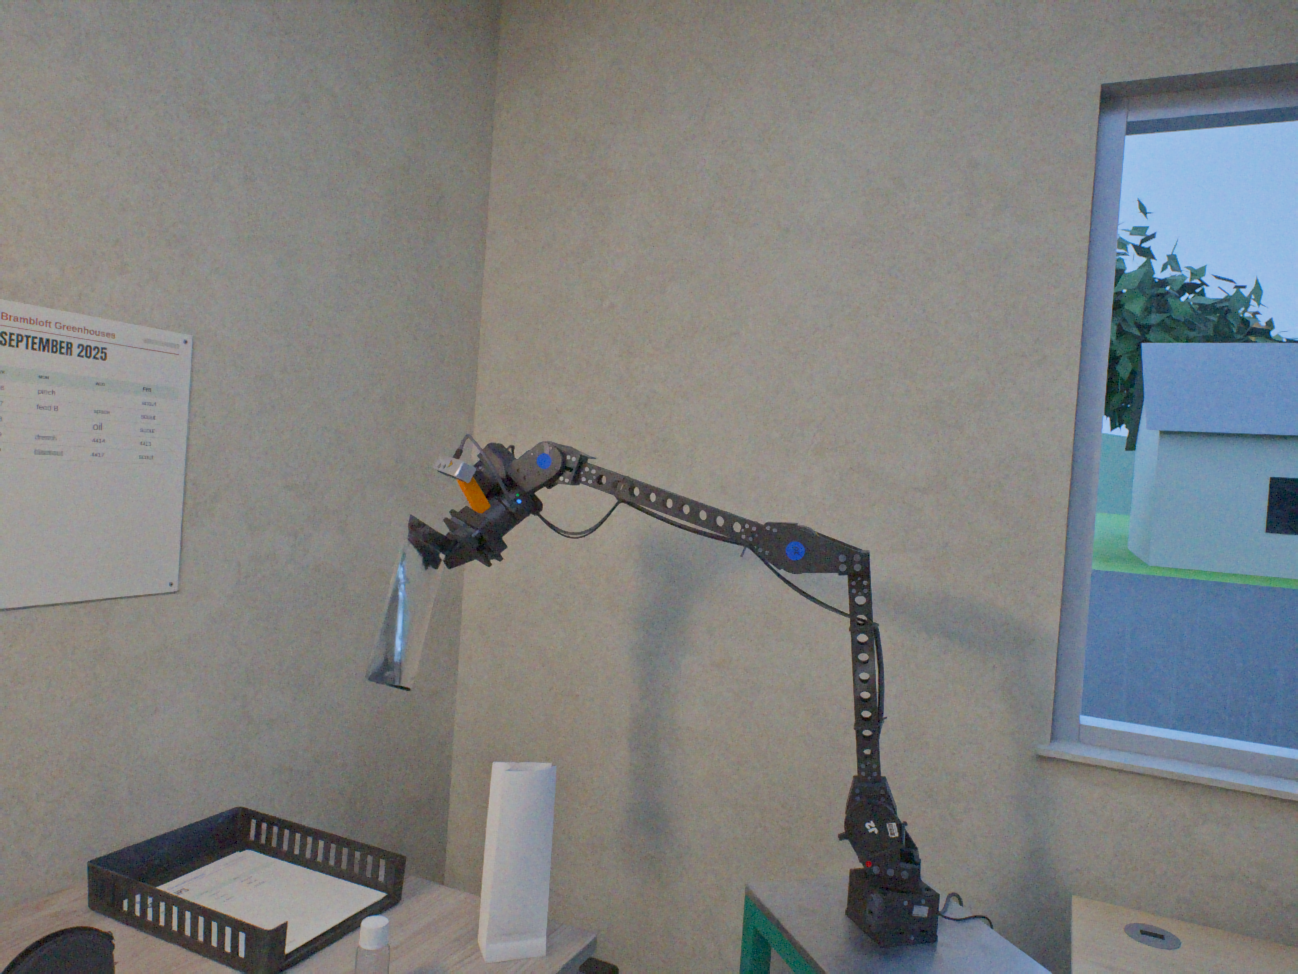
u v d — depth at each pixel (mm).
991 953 1229
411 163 1841
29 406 1201
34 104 1183
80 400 1262
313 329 1638
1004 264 1610
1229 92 1523
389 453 1843
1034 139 1591
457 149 1970
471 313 2056
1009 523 1601
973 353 1630
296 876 1356
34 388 1206
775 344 1788
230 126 1452
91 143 1254
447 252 1964
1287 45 1435
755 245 1808
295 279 1593
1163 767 1486
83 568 1283
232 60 1447
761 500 1796
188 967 1116
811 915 1302
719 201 1842
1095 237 1607
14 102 1162
